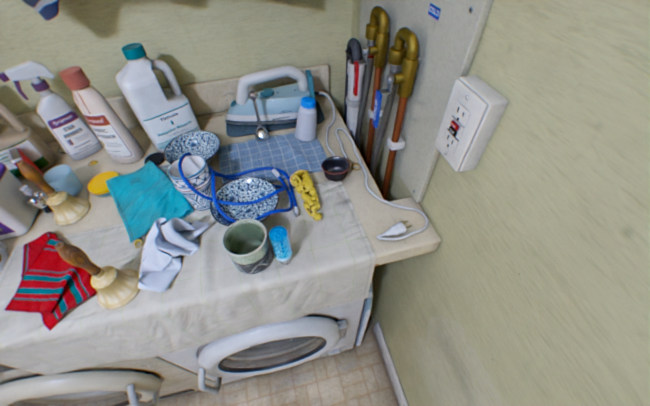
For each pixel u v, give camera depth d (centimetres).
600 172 26.0
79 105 63.1
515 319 41.4
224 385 120.8
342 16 79.7
